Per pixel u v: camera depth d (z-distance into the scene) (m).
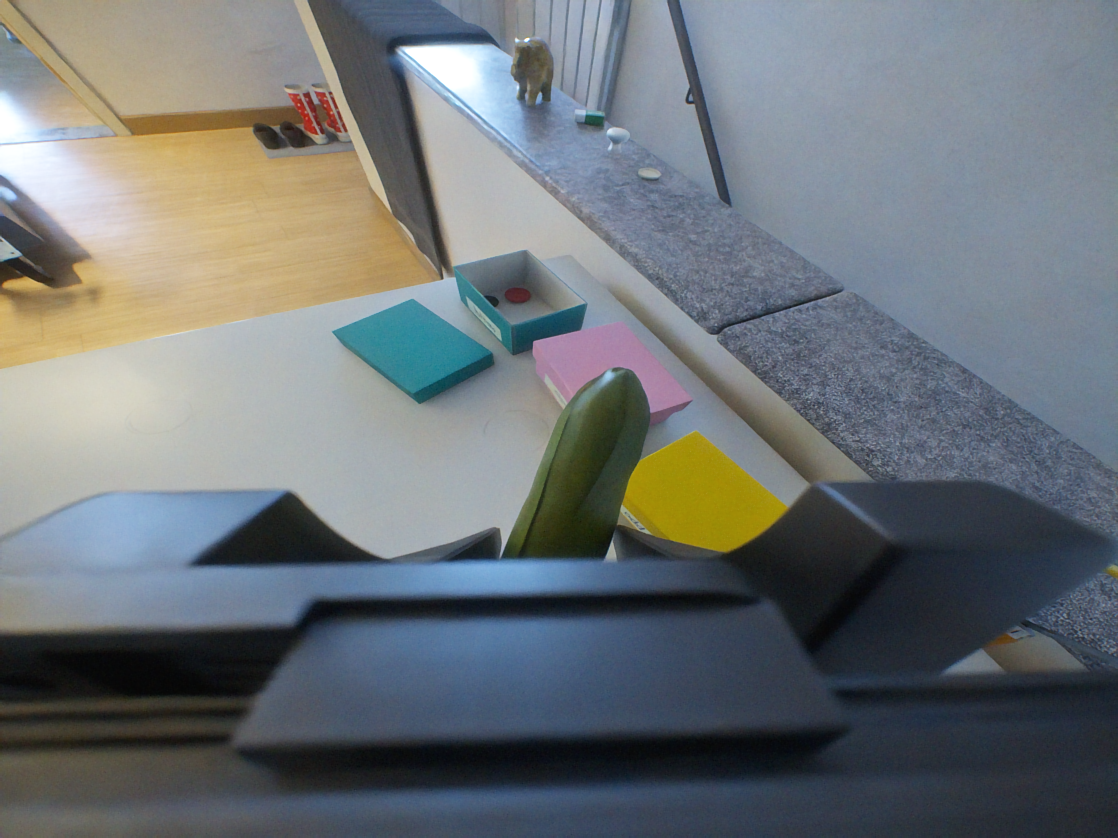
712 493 0.253
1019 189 0.826
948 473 0.273
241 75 1.714
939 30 0.806
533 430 0.325
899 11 0.837
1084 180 0.753
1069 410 0.939
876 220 1.066
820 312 0.356
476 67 0.591
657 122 1.485
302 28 1.658
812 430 0.325
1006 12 0.729
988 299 0.958
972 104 0.820
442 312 0.387
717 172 1.311
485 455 0.308
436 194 0.871
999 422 0.304
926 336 1.109
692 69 1.206
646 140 1.571
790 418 0.338
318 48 1.090
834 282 0.383
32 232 1.224
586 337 0.317
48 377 0.308
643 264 0.379
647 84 1.436
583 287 0.428
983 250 0.920
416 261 1.474
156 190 1.552
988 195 0.868
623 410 0.126
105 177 1.565
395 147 0.887
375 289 1.373
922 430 0.292
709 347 0.378
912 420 0.297
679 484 0.254
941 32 0.805
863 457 0.284
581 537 0.120
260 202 1.575
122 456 0.280
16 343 1.116
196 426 0.298
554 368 0.296
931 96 0.862
